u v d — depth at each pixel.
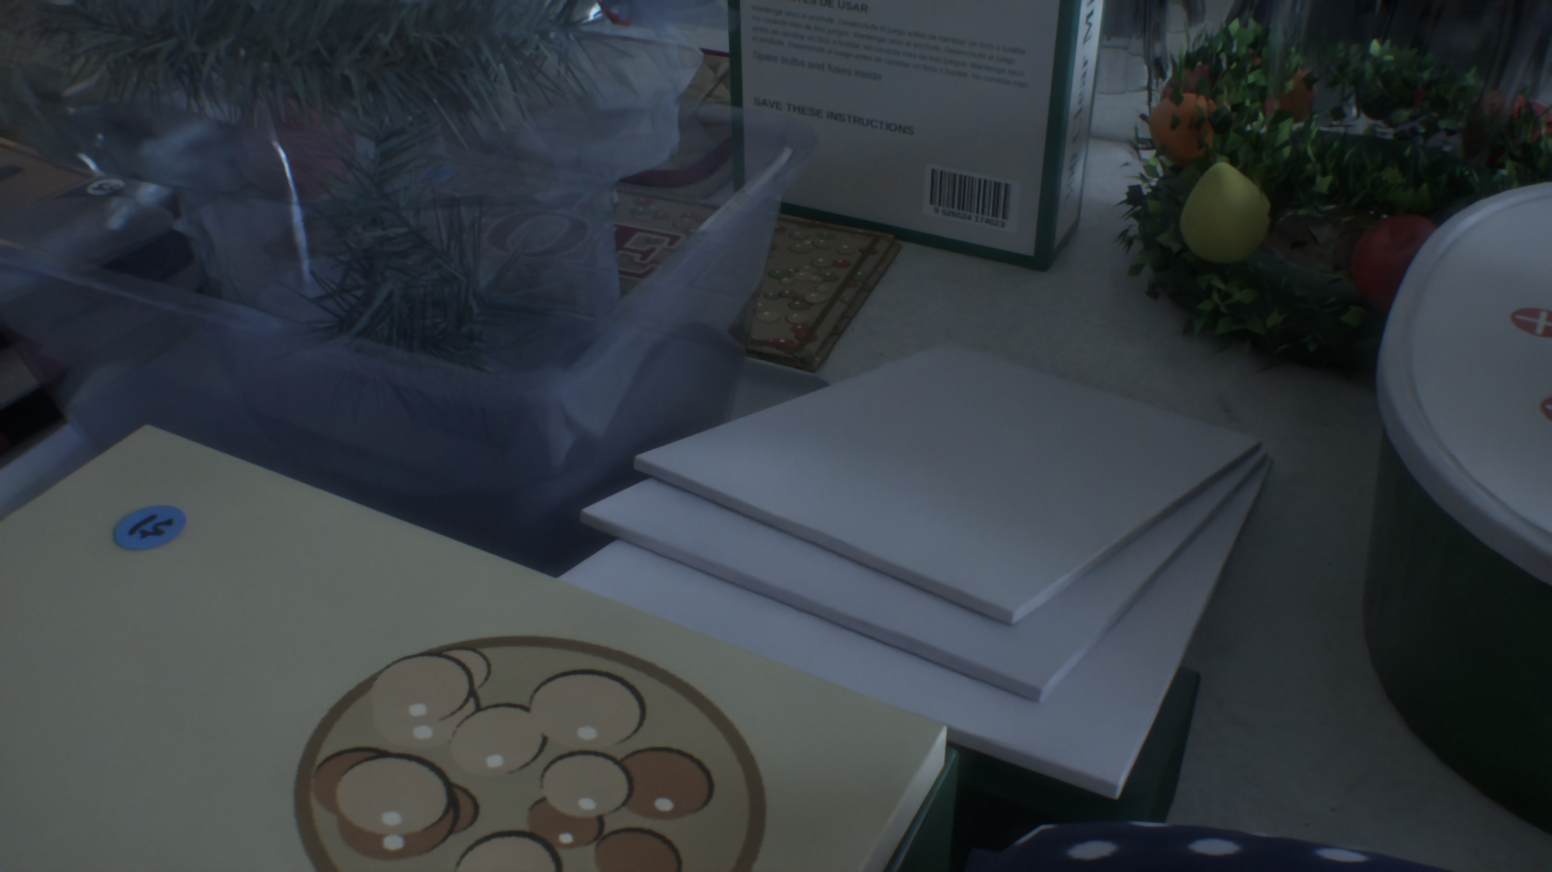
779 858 0.308
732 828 0.315
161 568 0.386
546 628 0.365
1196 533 0.511
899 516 0.474
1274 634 0.522
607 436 0.619
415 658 0.357
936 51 0.693
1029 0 0.659
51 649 0.362
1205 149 0.661
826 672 0.396
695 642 0.361
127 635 0.365
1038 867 0.284
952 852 0.419
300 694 0.348
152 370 0.647
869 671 0.399
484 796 0.323
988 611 0.425
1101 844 0.283
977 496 0.497
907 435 0.544
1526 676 0.423
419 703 0.345
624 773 0.327
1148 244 0.704
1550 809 0.442
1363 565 0.551
